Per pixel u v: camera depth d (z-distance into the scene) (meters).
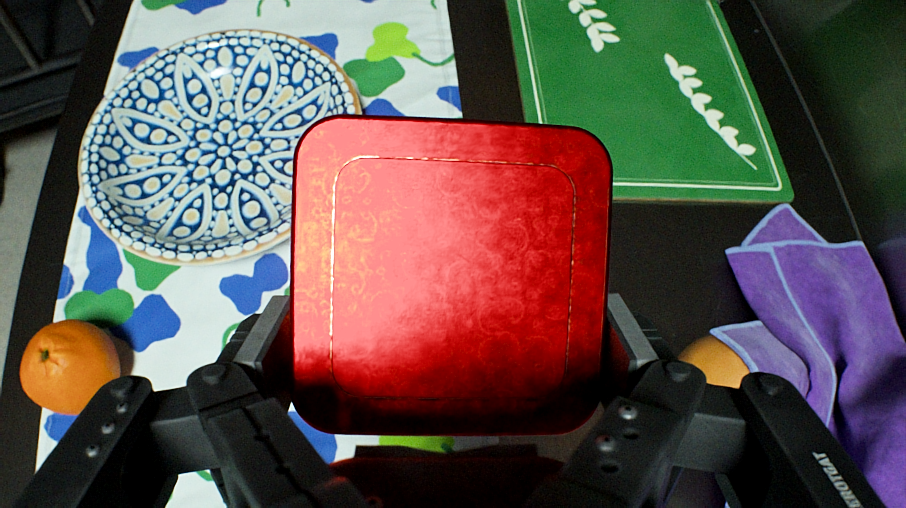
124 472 0.110
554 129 0.132
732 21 0.501
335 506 0.072
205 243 0.352
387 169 0.129
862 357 0.340
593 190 0.134
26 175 1.426
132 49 0.442
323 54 0.405
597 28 0.472
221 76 0.420
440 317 0.133
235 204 0.379
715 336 0.317
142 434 0.106
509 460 0.092
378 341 0.132
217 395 0.107
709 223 0.404
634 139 0.424
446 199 0.131
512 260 0.133
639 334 0.129
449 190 0.131
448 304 0.133
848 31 0.395
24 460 0.307
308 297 0.131
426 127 0.130
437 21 0.468
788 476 0.086
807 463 0.085
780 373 0.294
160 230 0.361
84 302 0.351
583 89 0.441
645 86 0.448
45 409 0.321
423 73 0.443
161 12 0.461
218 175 0.387
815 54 0.439
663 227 0.400
